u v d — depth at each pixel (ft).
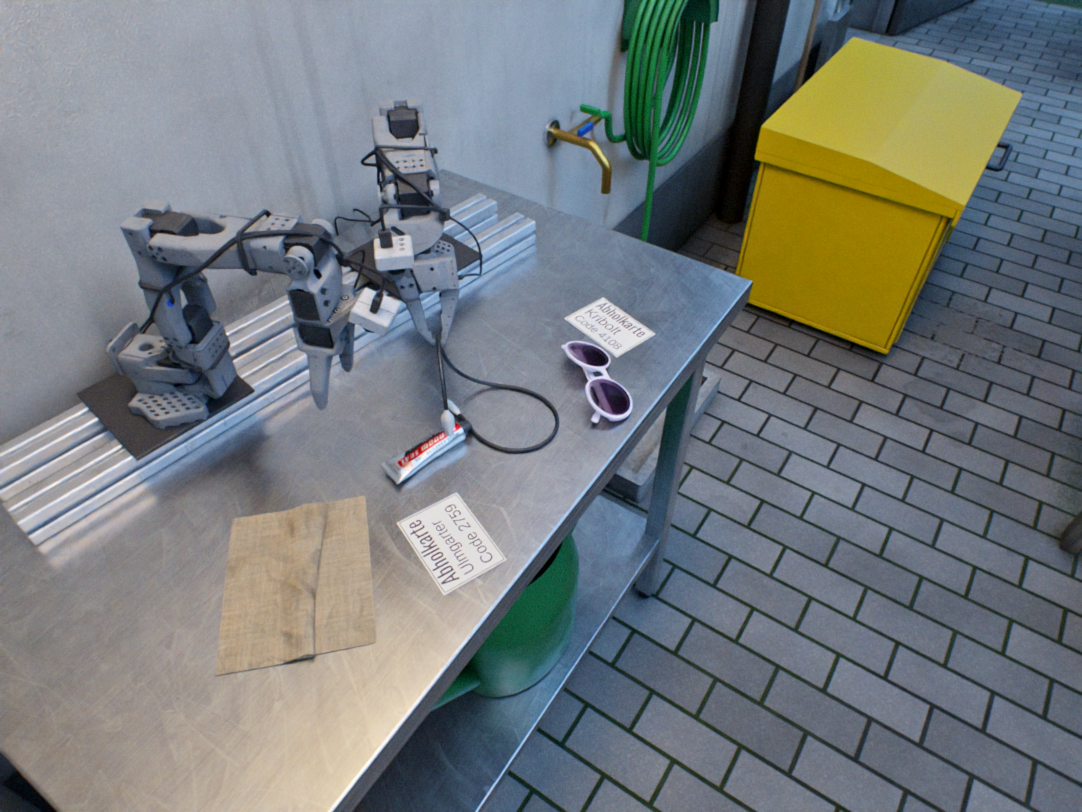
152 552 2.568
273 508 2.702
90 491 2.635
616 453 2.901
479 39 4.402
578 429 2.982
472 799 3.930
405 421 3.005
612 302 3.551
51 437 2.756
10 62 2.468
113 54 2.729
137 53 2.799
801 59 9.485
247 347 3.214
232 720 2.173
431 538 2.613
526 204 4.157
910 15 13.709
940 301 8.244
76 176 2.794
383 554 2.570
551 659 4.316
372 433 2.959
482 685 4.198
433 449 2.828
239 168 3.379
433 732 4.170
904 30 13.878
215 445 2.909
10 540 2.597
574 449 2.908
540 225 4.010
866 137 6.655
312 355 2.387
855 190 6.630
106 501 2.706
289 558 2.540
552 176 5.768
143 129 2.936
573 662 4.461
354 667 2.288
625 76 5.769
